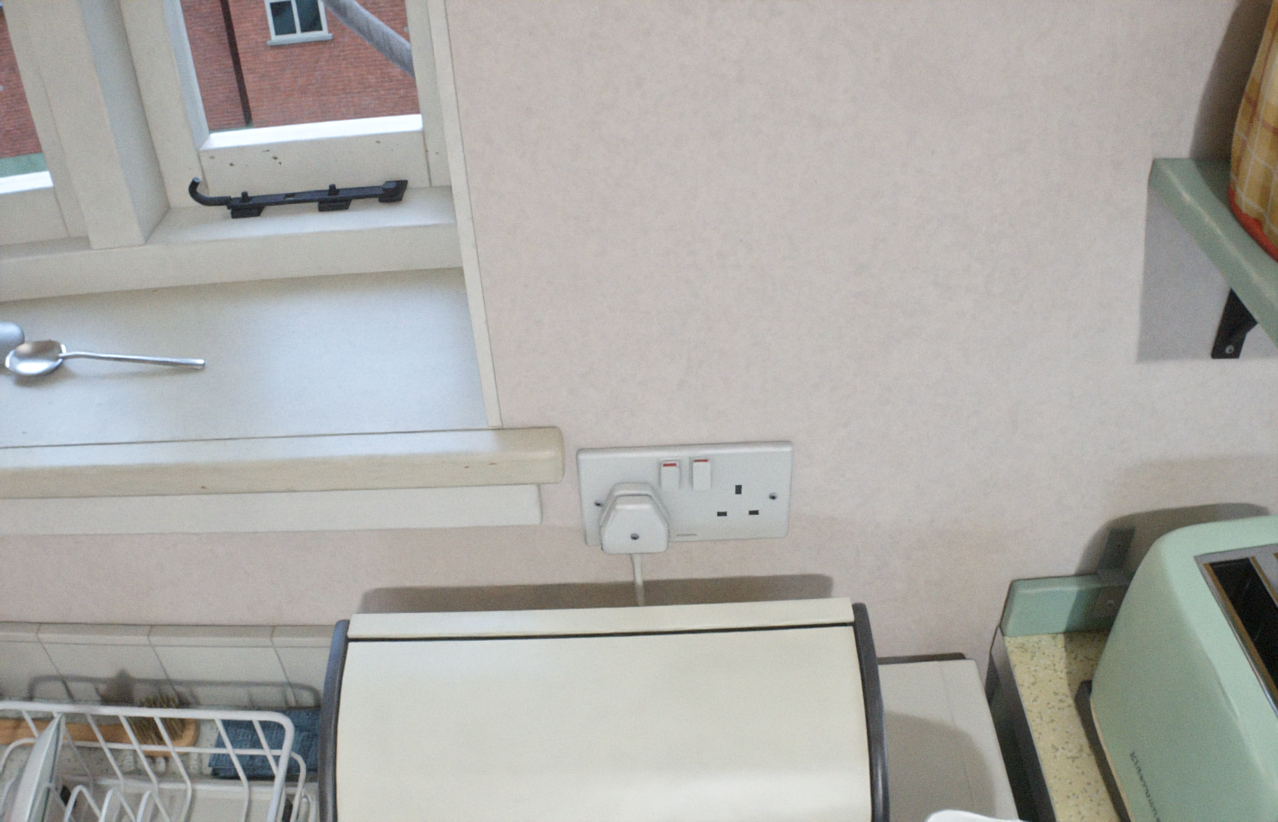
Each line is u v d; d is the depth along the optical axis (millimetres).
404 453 739
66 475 741
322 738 660
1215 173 616
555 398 745
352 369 818
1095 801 753
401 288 907
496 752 659
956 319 709
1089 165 639
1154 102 612
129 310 905
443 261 927
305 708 929
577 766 655
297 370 821
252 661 891
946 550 842
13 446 762
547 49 594
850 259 681
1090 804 751
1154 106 614
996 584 868
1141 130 624
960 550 843
